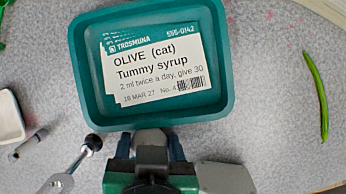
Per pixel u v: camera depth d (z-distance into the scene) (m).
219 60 0.241
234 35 0.243
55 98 0.280
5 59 0.270
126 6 0.216
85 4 0.244
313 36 0.233
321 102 0.248
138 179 0.168
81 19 0.223
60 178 0.201
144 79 0.254
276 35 0.238
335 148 0.270
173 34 0.239
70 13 0.248
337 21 0.208
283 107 0.261
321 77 0.246
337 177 0.284
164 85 0.255
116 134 0.286
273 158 0.280
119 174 0.175
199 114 0.244
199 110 0.252
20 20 0.253
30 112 0.289
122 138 0.246
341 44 0.231
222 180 0.245
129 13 0.232
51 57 0.265
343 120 0.258
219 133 0.276
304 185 0.290
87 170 0.306
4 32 0.259
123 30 0.246
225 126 0.273
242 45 0.245
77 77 0.240
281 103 0.260
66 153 0.301
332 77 0.244
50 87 0.276
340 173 0.281
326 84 0.247
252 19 0.236
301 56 0.242
